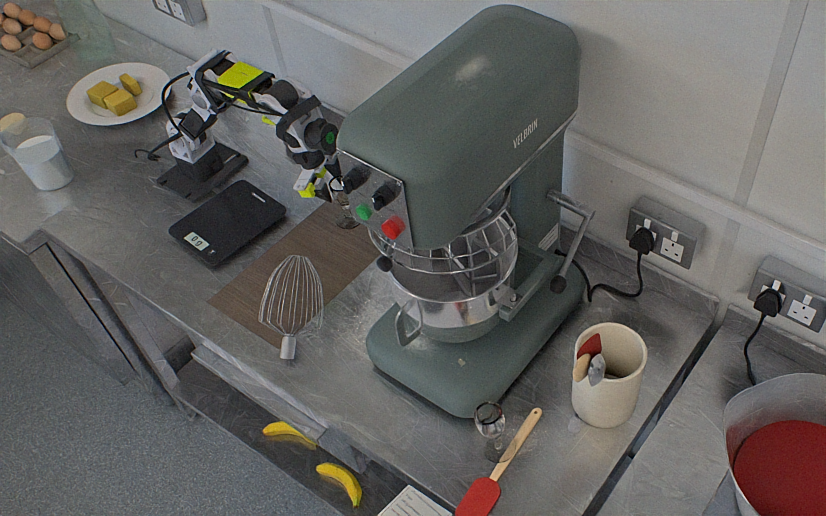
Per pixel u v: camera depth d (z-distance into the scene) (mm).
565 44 1243
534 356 1612
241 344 1622
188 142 1807
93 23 2352
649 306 1693
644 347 1424
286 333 1567
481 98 1151
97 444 2482
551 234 1573
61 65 2227
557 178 1476
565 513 1408
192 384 2385
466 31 1257
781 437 1345
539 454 1478
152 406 2567
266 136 2010
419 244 1165
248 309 1674
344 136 1108
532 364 1600
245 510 2356
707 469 1463
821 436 1347
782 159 1319
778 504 1272
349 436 1502
